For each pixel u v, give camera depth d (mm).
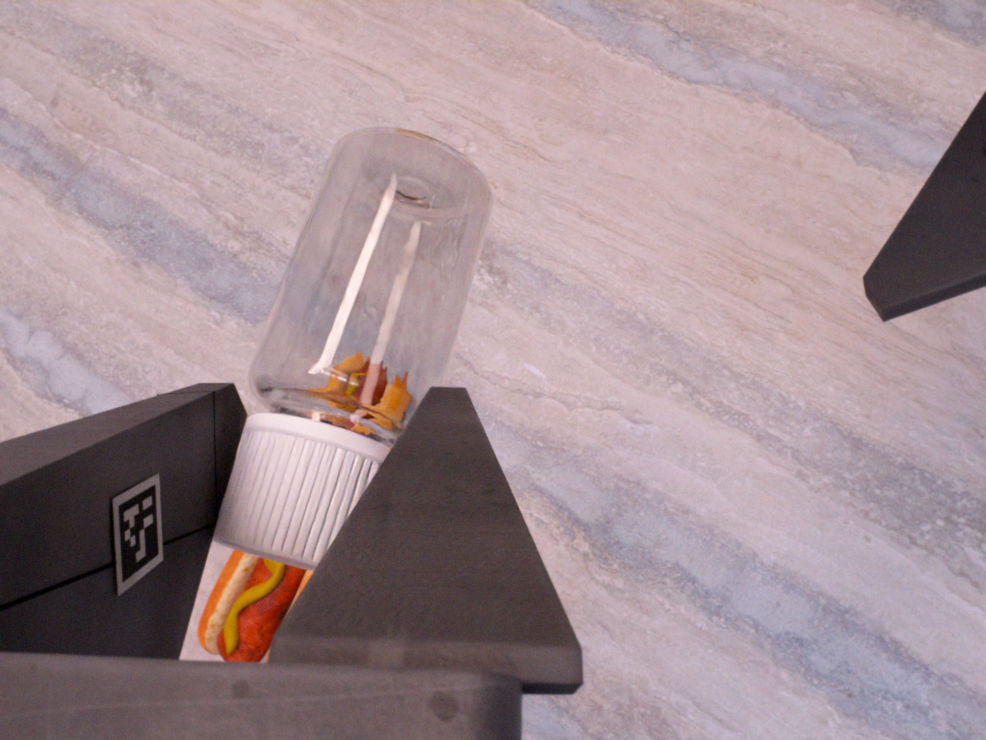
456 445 96
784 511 349
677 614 344
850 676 326
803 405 362
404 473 82
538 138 425
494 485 79
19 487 78
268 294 422
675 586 347
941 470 344
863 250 379
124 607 100
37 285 448
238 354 414
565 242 404
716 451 362
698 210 398
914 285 155
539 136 425
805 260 382
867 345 365
